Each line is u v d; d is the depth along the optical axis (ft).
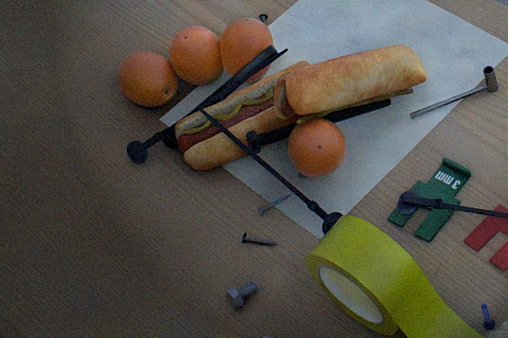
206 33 3.796
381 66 3.503
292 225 3.431
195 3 4.210
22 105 4.012
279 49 3.958
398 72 3.533
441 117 3.608
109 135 3.832
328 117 3.595
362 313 3.121
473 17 3.887
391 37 3.894
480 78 3.690
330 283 3.133
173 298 3.331
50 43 4.211
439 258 3.252
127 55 4.086
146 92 3.764
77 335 3.307
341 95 3.438
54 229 3.597
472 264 3.218
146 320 3.297
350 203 3.444
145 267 3.427
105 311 3.346
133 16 4.226
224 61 3.791
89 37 4.192
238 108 3.600
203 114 3.621
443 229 3.317
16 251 3.565
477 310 3.115
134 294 3.368
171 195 3.601
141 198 3.616
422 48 3.831
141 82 3.760
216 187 3.588
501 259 3.203
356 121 3.664
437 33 3.866
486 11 3.895
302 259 3.339
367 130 3.630
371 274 2.923
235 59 3.761
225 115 3.587
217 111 3.629
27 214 3.661
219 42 3.839
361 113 3.630
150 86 3.759
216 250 3.421
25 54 4.195
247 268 3.354
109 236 3.535
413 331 2.984
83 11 4.301
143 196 3.620
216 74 3.835
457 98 3.618
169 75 3.794
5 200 3.720
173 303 3.319
